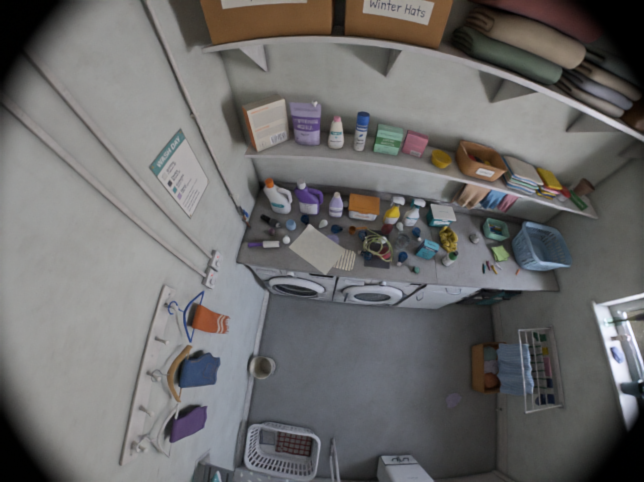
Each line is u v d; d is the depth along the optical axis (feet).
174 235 2.306
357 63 2.370
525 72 1.358
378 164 3.145
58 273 0.935
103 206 1.276
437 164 3.070
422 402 5.179
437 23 1.241
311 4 1.267
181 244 2.465
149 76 1.376
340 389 5.512
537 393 3.293
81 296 1.114
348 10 1.316
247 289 5.039
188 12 1.476
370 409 5.188
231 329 4.191
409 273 4.089
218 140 2.923
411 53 2.092
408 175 4.193
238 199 4.040
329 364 5.880
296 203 4.908
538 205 3.932
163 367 2.067
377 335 6.265
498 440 4.217
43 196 0.796
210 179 2.941
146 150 1.629
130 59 1.127
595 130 1.743
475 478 3.689
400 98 2.745
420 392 5.335
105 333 1.318
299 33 1.516
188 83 1.917
